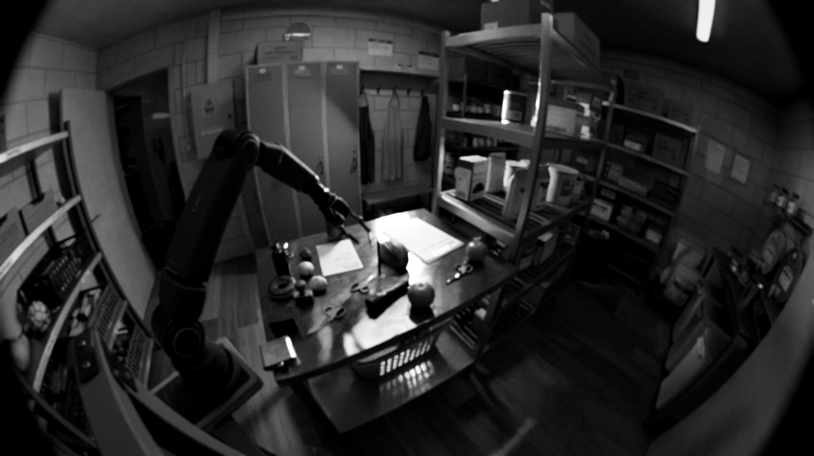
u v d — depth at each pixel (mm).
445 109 1101
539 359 1345
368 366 870
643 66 1457
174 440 76
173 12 831
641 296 1731
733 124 717
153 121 2023
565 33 861
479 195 1266
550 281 1552
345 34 1933
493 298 966
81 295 520
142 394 70
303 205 2010
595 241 1845
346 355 551
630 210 1957
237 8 1259
